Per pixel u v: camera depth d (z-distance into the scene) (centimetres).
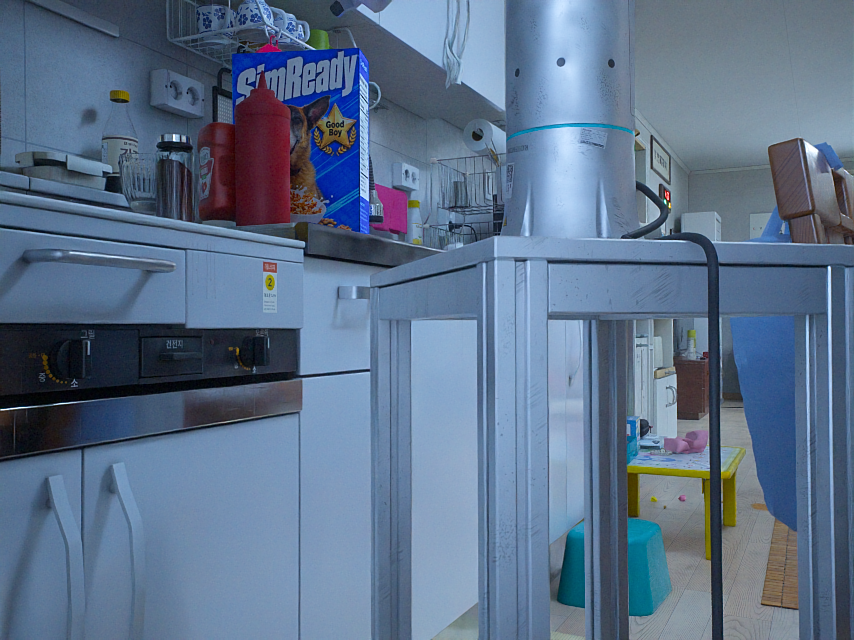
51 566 75.1
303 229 110.3
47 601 74.7
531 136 77.5
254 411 100.7
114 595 81.7
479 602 60.5
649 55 489.0
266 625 103.6
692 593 223.7
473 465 164.8
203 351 93.4
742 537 283.4
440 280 70.6
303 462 111.1
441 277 70.3
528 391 58.0
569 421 227.0
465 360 161.5
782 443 104.8
